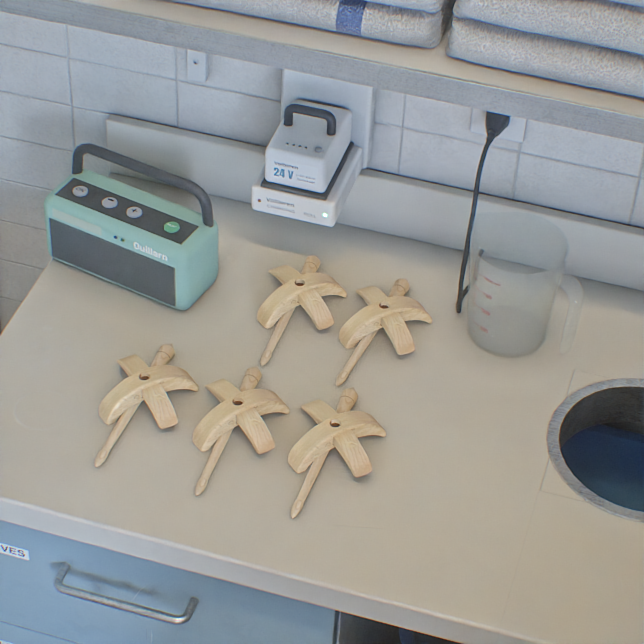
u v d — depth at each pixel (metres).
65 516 1.864
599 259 2.173
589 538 1.869
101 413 1.973
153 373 1.974
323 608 1.867
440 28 1.754
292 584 1.821
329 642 1.905
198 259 2.081
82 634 2.044
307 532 1.859
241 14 1.792
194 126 2.257
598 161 2.099
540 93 1.704
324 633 1.897
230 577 1.846
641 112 1.686
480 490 1.916
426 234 2.232
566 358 2.086
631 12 1.649
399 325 2.068
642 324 2.139
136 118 2.278
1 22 2.238
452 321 2.128
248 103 2.204
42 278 2.158
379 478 1.924
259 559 1.828
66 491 1.890
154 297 2.118
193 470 1.921
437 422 1.994
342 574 1.817
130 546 1.863
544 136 2.099
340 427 1.920
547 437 1.980
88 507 1.873
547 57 1.697
